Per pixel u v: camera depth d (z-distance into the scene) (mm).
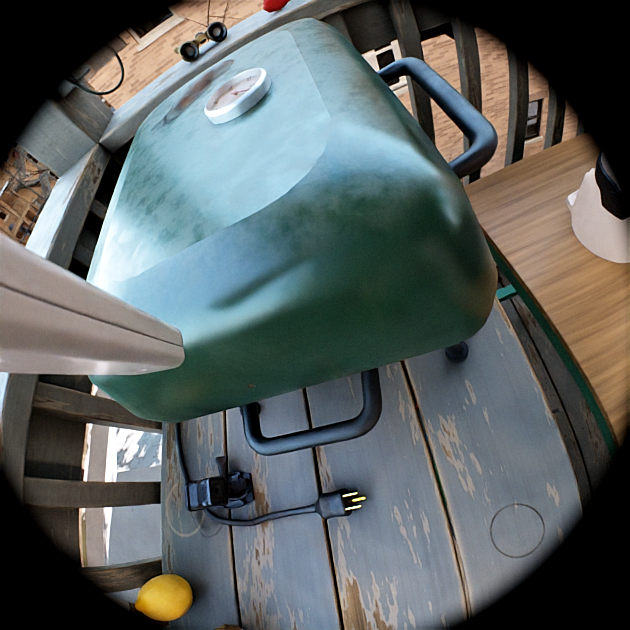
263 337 161
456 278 139
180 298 157
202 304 154
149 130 288
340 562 289
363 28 484
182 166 209
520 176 524
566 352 405
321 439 211
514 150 716
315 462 348
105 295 67
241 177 168
